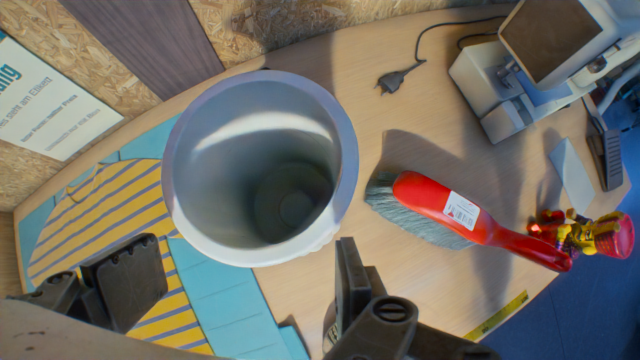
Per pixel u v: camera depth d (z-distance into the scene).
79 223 0.342
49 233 0.336
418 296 0.333
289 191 0.347
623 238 0.192
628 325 1.020
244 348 0.312
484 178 0.370
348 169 0.113
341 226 0.355
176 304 0.320
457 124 0.390
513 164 0.376
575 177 0.371
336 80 0.404
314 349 0.318
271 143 0.216
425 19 0.443
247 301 0.327
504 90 0.319
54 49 0.187
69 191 0.357
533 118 0.311
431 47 0.425
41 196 0.362
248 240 0.157
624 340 0.995
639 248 1.154
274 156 0.259
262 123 0.173
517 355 1.052
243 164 0.218
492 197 0.364
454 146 0.381
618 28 0.116
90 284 0.056
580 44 0.156
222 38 0.342
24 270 0.320
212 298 0.327
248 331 0.318
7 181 0.287
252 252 0.105
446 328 0.322
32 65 0.177
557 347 1.042
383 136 0.383
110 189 0.356
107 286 0.061
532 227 0.338
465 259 0.344
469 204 0.274
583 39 0.150
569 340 1.045
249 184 0.267
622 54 0.213
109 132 0.386
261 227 0.303
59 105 0.255
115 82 0.300
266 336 0.317
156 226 0.344
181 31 0.285
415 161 0.375
